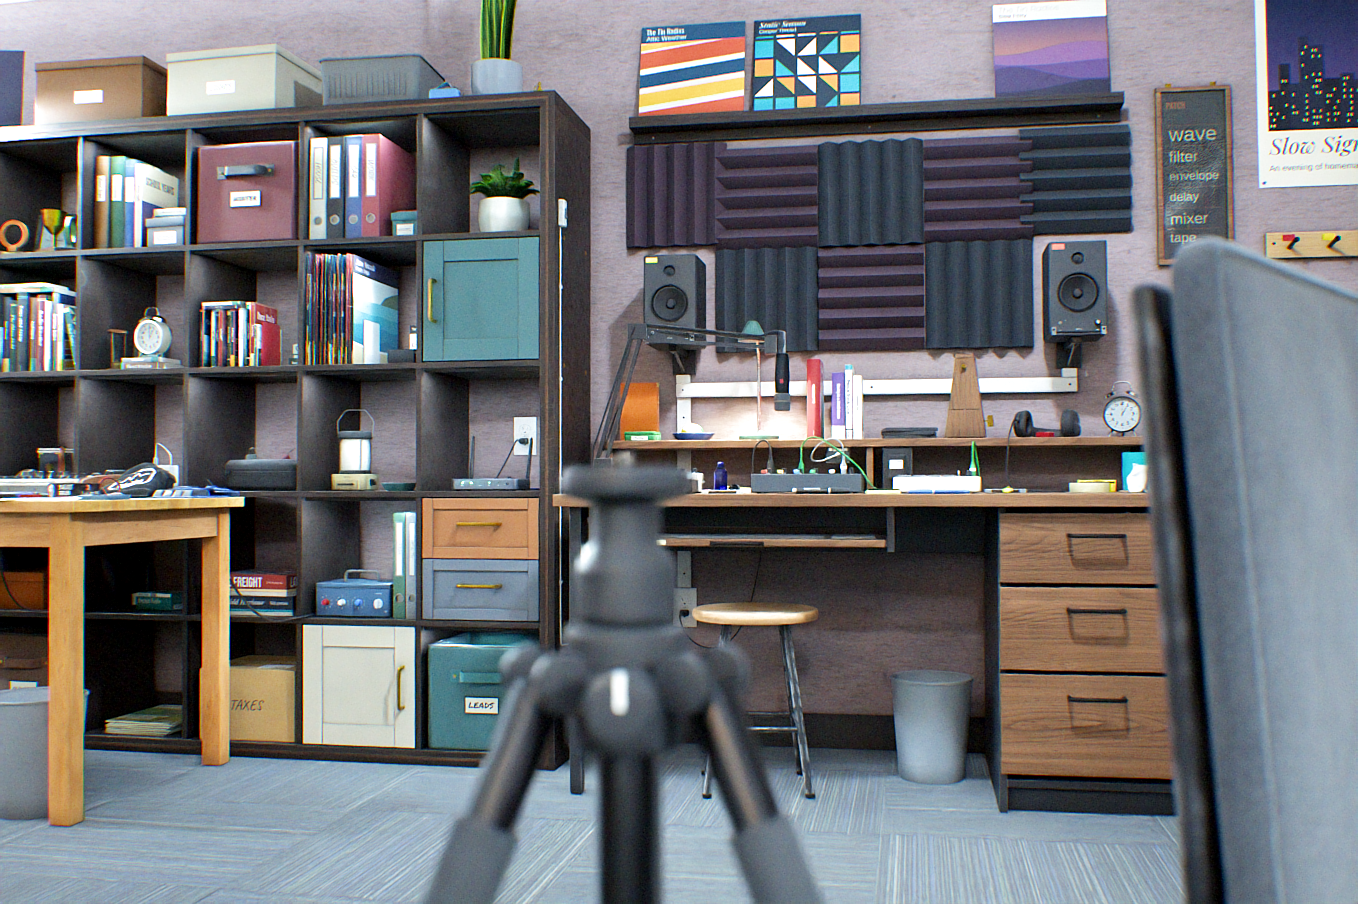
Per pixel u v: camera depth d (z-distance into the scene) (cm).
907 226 366.2
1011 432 362.4
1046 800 296.4
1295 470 67.7
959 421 347.0
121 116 373.9
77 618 286.0
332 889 240.3
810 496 301.1
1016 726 293.3
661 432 381.0
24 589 377.4
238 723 360.0
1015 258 360.8
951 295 363.7
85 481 330.9
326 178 359.5
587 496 50.8
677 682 49.2
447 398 369.5
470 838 48.2
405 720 348.7
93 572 375.1
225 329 367.4
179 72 371.4
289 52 371.6
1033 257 362.4
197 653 366.3
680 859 260.0
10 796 288.4
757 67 375.3
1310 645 67.6
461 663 346.8
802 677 371.6
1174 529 68.1
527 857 261.5
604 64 386.8
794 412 373.8
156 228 370.6
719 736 49.3
